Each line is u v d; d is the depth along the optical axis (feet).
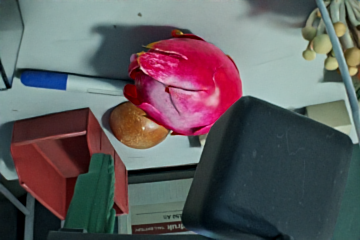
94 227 0.563
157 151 1.969
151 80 1.212
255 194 0.214
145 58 1.165
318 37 1.085
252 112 0.225
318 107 1.731
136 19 1.273
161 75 1.175
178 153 2.000
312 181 0.221
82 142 1.819
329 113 1.706
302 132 0.227
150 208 7.141
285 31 1.364
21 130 1.623
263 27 1.343
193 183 0.271
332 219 0.218
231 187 0.213
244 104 0.227
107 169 0.702
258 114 0.225
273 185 0.217
